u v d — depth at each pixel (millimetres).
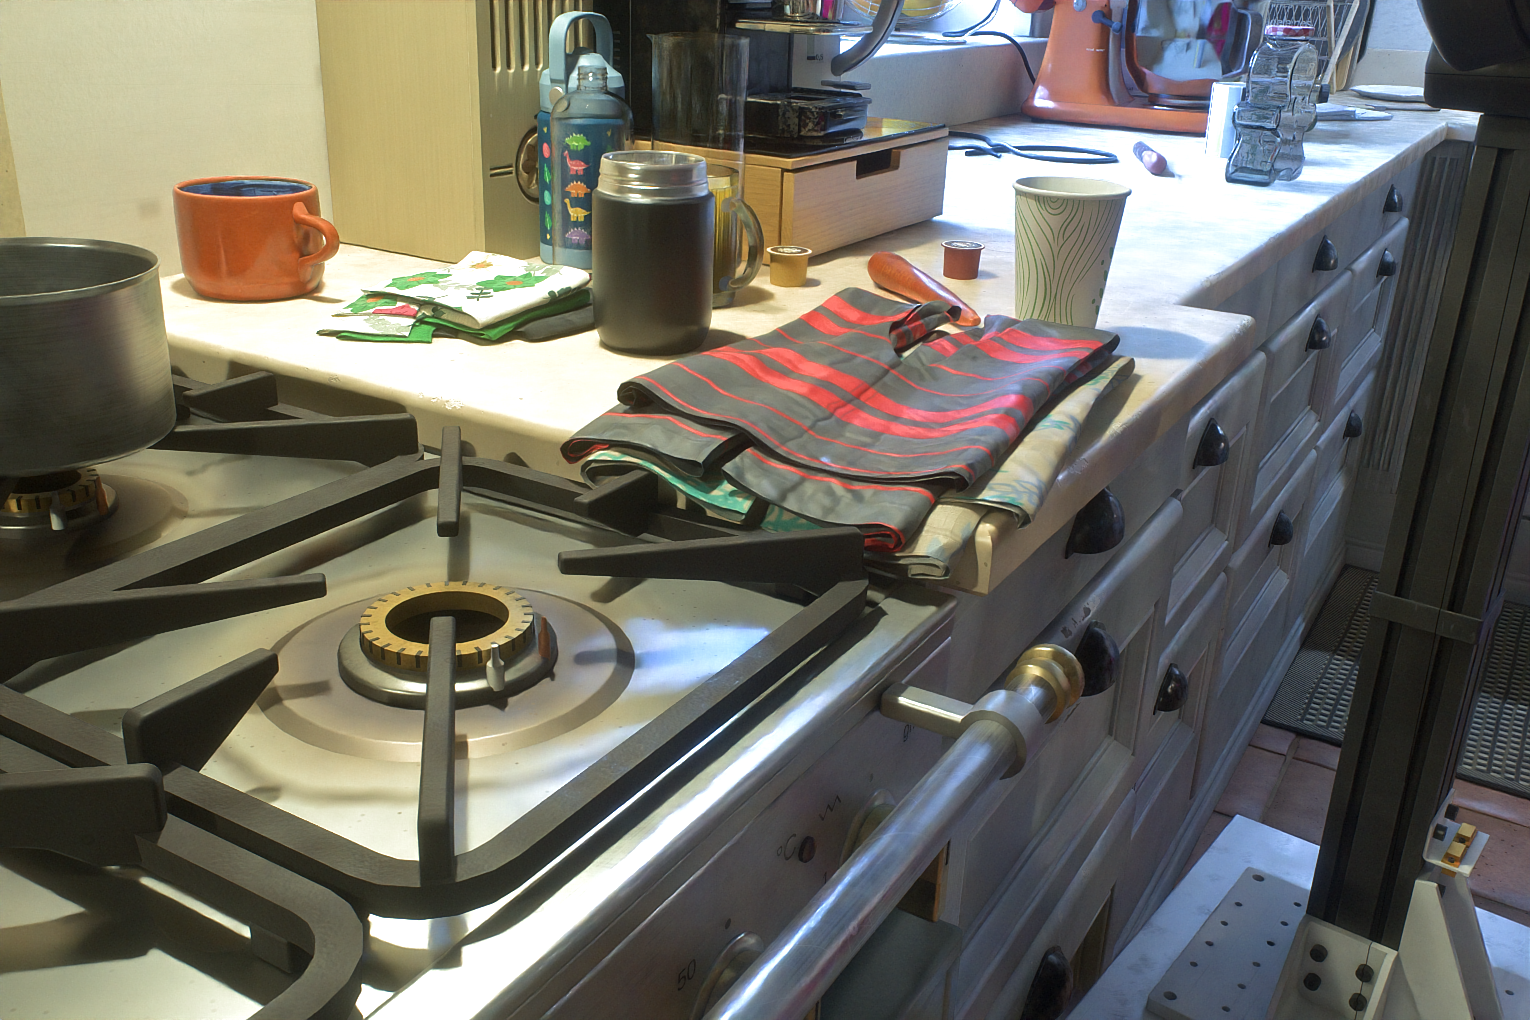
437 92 1105
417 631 633
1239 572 1760
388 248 1183
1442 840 905
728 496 699
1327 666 2498
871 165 1444
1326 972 962
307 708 560
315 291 1045
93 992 414
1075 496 763
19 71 950
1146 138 2180
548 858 455
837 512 679
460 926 446
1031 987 1037
